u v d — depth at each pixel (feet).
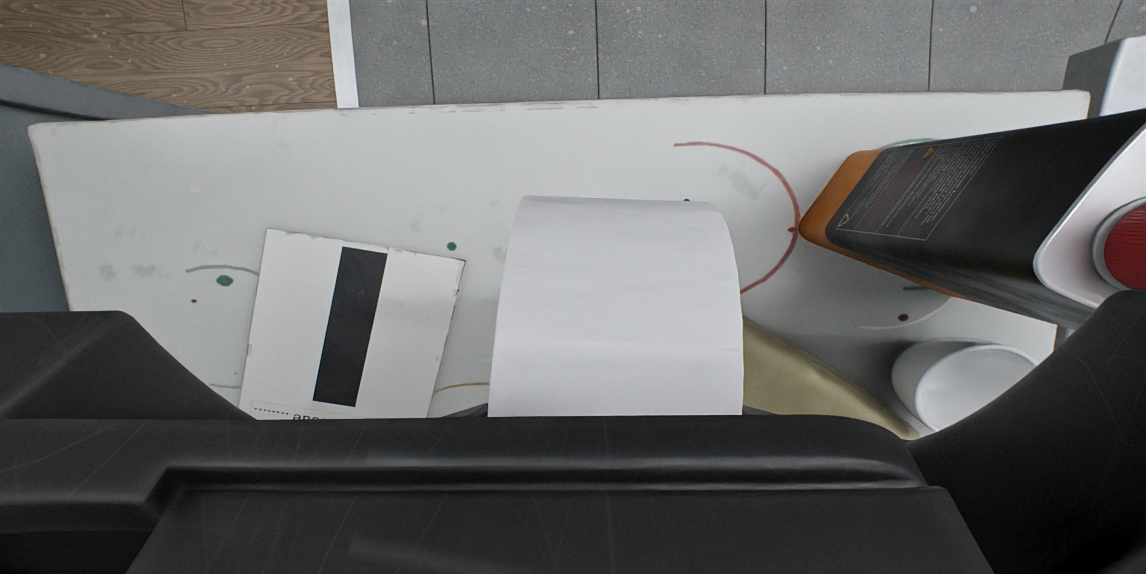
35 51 4.133
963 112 1.120
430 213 1.179
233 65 4.136
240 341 1.247
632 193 1.164
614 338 0.391
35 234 1.470
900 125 1.128
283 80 4.157
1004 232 0.618
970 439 0.167
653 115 1.130
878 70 4.082
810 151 1.142
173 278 1.218
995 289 0.765
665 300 0.403
